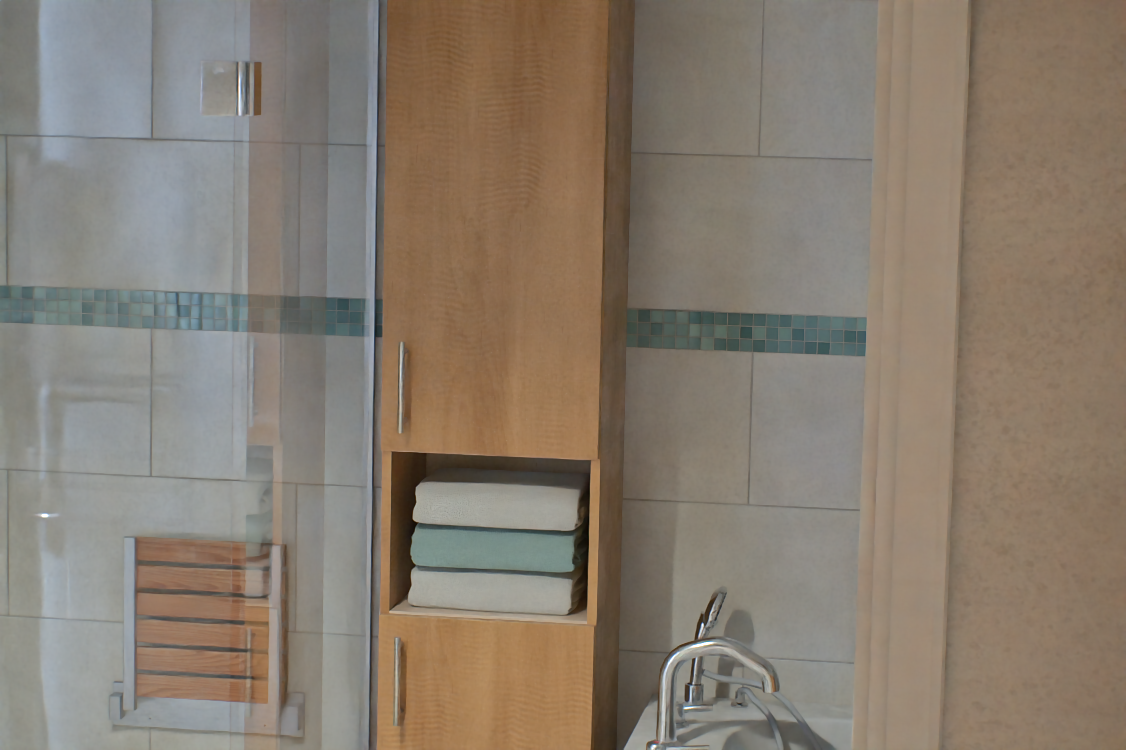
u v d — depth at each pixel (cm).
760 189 528.4
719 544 538.0
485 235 501.4
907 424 207.4
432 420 507.1
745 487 535.8
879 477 208.2
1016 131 204.5
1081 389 206.1
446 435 507.0
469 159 500.2
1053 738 209.5
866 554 210.0
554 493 513.5
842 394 530.8
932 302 205.7
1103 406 206.0
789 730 524.9
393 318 505.9
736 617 539.2
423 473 541.5
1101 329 205.3
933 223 205.0
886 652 209.6
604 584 517.8
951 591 209.4
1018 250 205.5
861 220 526.2
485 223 501.2
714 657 540.9
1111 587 207.5
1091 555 207.4
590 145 496.5
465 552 515.1
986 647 209.5
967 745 210.6
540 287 501.0
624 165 521.9
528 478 526.5
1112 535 207.0
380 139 538.7
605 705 526.4
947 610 209.6
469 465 542.6
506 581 515.2
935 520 207.4
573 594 518.2
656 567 540.5
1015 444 207.3
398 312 505.6
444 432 507.0
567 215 498.7
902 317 206.5
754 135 527.4
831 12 522.4
